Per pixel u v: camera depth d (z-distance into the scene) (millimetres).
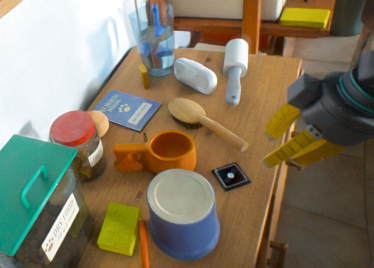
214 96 819
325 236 1244
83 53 879
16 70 689
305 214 1316
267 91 786
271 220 665
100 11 915
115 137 801
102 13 925
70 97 862
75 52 849
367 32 1614
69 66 837
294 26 973
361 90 405
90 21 883
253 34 1002
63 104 842
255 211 584
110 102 893
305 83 442
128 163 696
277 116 546
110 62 1005
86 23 869
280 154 498
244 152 679
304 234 1264
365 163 1414
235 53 837
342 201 1320
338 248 1210
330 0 1023
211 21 1108
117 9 988
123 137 794
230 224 579
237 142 659
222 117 763
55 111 819
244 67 815
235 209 596
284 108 533
